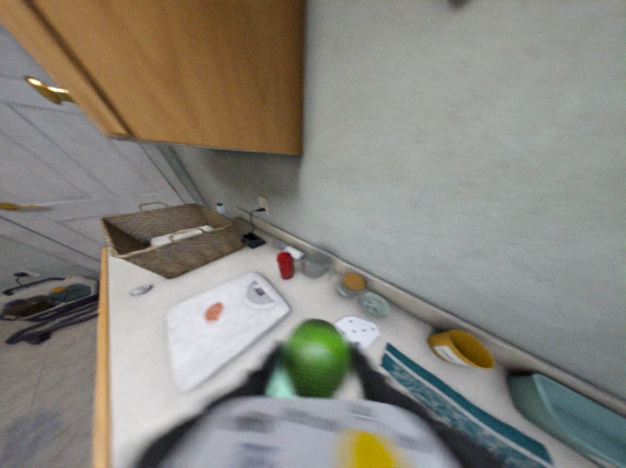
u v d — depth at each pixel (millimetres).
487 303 281
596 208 153
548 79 131
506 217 198
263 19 180
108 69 130
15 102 654
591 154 138
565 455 226
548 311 228
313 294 460
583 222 162
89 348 844
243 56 186
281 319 382
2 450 554
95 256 1133
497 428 242
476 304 296
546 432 243
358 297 462
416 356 330
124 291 422
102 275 466
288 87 244
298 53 226
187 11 141
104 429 217
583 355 233
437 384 287
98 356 290
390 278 412
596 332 208
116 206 1059
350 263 493
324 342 110
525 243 201
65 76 121
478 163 186
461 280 287
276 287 474
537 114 143
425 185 234
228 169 674
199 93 177
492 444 228
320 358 102
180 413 235
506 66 139
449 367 316
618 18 105
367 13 173
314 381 95
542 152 153
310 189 407
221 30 162
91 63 124
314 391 94
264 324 346
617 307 182
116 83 137
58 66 117
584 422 258
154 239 546
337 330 127
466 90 161
